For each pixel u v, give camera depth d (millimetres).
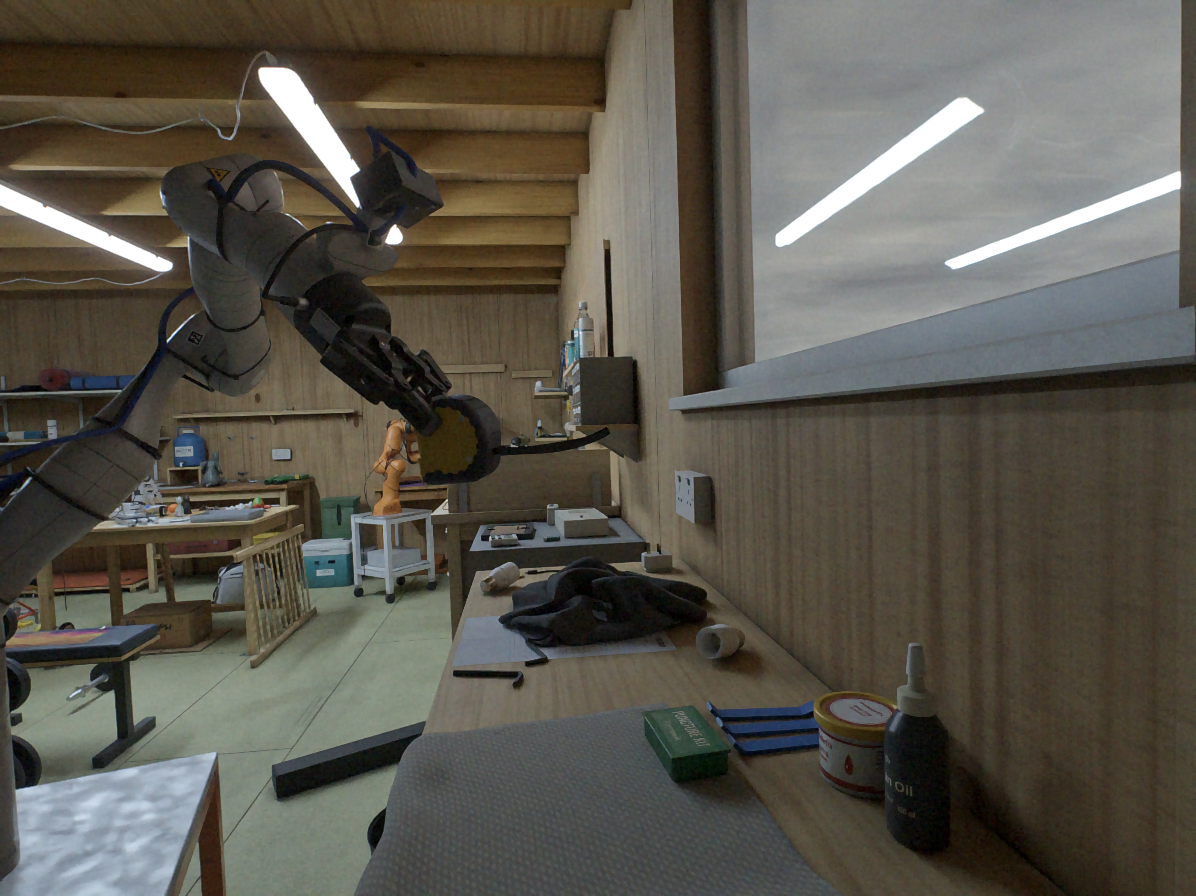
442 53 2290
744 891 422
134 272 4986
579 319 2460
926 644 557
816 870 443
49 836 791
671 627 970
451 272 5245
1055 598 417
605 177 2444
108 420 791
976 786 500
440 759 597
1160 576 347
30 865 738
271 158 2810
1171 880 348
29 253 4356
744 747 603
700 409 1245
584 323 2445
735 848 466
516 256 4707
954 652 520
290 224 611
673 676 785
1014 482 449
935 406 532
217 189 593
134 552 5589
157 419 839
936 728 457
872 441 631
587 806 524
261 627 3505
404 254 4621
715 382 1381
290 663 3410
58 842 779
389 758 2351
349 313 572
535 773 576
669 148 1414
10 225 3794
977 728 496
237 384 874
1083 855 403
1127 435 363
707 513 1197
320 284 579
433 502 5848
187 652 3636
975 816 496
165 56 2198
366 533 5795
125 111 2623
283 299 552
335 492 5751
